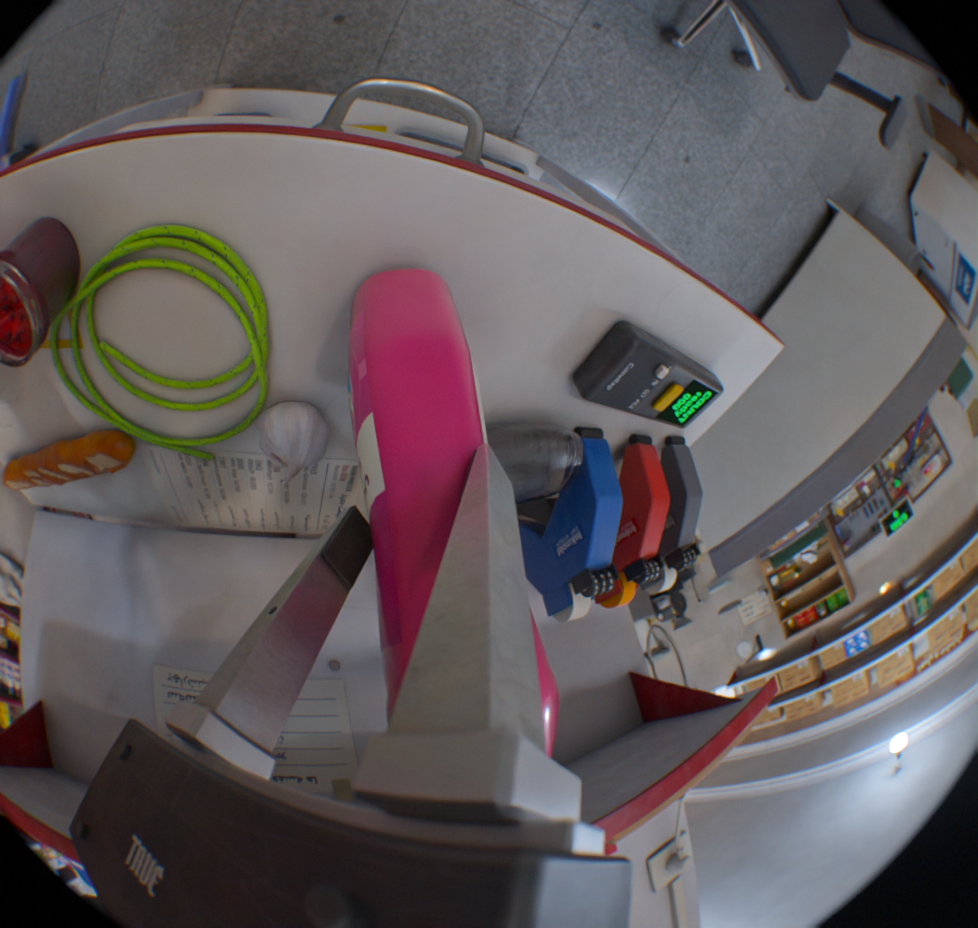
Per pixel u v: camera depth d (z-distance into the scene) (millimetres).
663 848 248
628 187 1006
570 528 351
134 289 147
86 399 184
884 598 1623
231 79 502
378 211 166
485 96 729
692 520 392
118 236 120
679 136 845
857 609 1883
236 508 340
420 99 710
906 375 764
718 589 3507
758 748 2313
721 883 678
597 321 257
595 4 485
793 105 639
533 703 57
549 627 454
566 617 352
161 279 151
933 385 624
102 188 94
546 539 385
